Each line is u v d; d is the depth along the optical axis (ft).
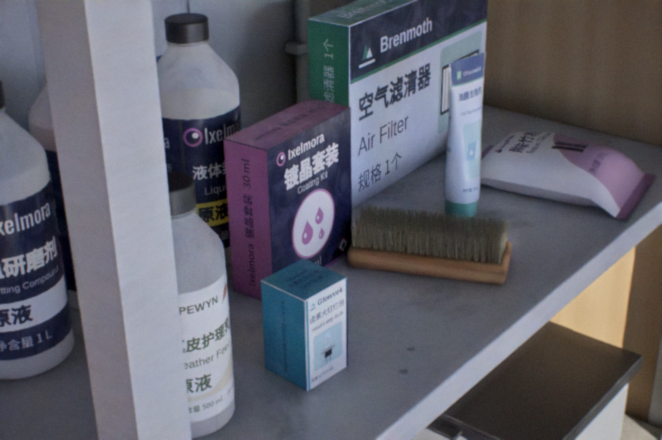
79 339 2.779
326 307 2.497
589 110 4.163
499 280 2.992
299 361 2.523
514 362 4.145
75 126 1.474
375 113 3.471
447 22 3.723
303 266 2.581
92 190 1.505
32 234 2.467
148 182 1.539
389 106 3.535
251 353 2.705
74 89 1.442
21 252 2.461
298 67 4.094
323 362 2.557
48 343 2.604
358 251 3.089
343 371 2.623
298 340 2.496
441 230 3.035
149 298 1.611
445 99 3.863
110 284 1.567
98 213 1.517
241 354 2.701
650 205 3.500
